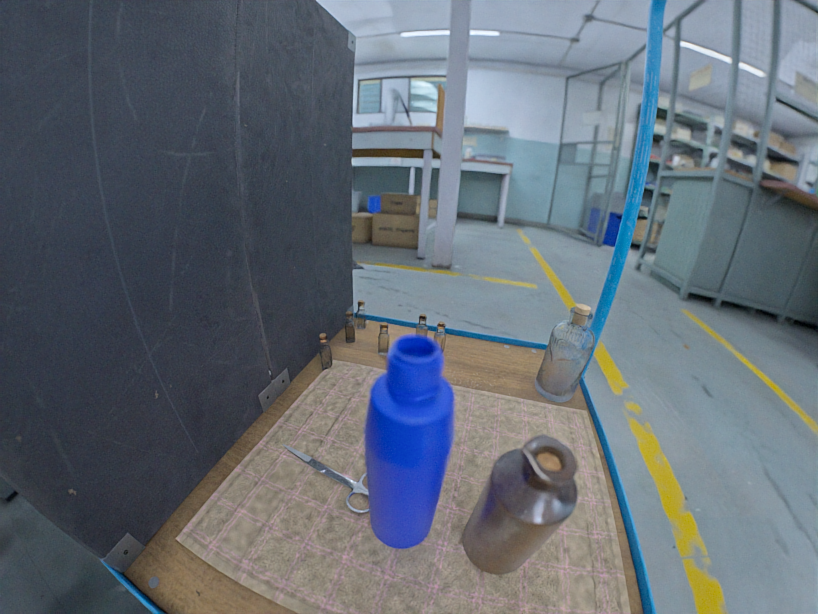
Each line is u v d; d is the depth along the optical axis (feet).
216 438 0.955
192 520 0.726
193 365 0.834
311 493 0.908
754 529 0.901
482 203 12.907
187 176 0.688
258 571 0.633
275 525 0.778
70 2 0.219
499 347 1.910
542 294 4.431
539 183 11.795
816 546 0.615
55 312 0.401
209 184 0.774
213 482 0.888
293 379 1.500
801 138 5.720
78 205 0.413
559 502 0.527
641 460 1.568
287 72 0.946
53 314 0.396
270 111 0.936
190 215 0.735
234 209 0.906
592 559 0.675
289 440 1.117
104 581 0.695
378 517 0.685
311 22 0.957
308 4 0.891
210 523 0.735
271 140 0.992
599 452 1.097
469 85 10.702
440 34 8.196
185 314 0.782
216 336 0.926
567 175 11.274
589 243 10.093
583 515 0.827
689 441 1.649
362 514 0.856
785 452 1.309
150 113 0.513
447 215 4.928
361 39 8.773
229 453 1.022
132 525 0.569
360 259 5.657
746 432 1.609
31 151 0.283
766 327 3.803
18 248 0.305
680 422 1.845
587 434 1.186
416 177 13.177
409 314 3.520
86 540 0.419
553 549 0.727
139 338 0.630
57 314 0.406
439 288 4.387
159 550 0.608
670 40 4.999
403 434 0.503
